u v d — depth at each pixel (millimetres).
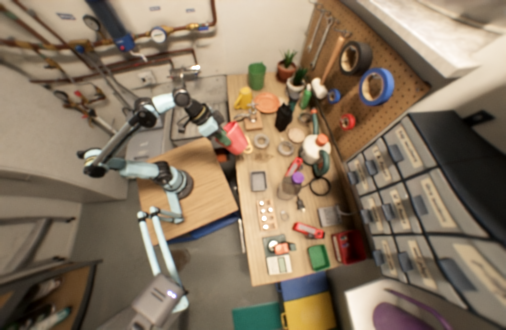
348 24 510
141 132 1156
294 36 885
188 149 924
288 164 793
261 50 950
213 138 1191
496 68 237
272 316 1157
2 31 623
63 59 714
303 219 686
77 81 830
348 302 402
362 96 465
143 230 418
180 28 682
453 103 282
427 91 313
